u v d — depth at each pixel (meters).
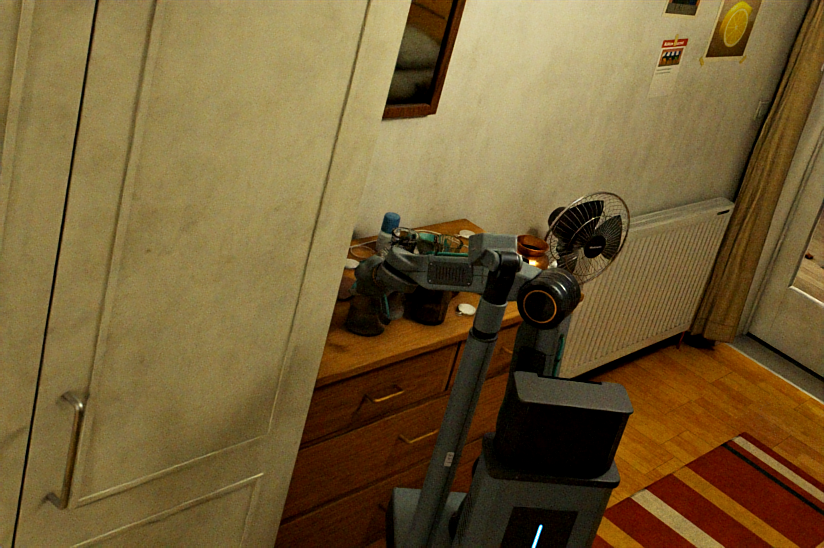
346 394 2.297
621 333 4.086
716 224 4.349
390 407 2.448
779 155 4.362
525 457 1.921
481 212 3.195
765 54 4.233
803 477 4.065
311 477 2.329
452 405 1.989
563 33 3.126
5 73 1.271
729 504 3.750
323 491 2.386
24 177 1.347
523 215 3.380
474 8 2.776
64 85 1.336
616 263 3.803
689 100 3.907
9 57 1.266
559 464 1.950
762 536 3.645
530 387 1.914
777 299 4.948
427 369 2.499
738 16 3.916
